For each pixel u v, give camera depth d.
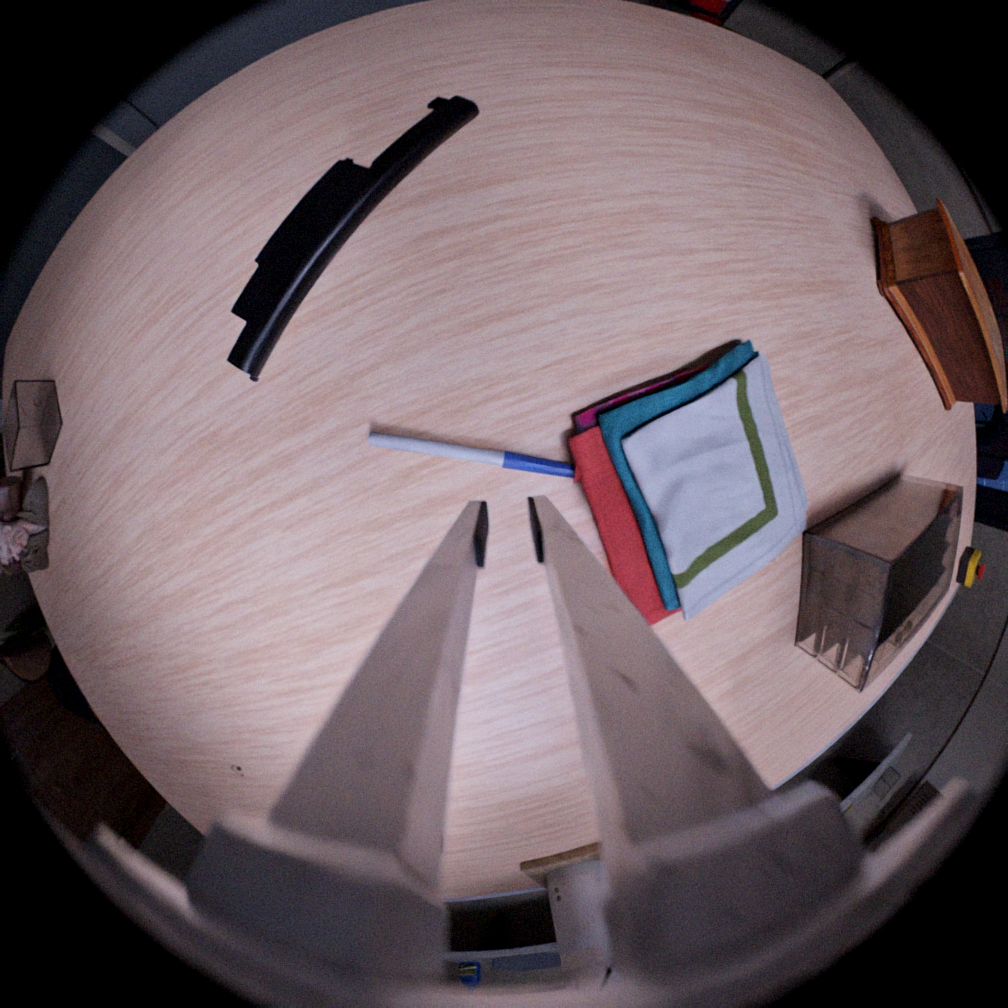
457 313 0.207
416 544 0.232
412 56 0.140
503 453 0.218
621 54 0.149
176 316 0.179
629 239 0.204
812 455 0.247
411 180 0.182
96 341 0.163
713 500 0.227
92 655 0.222
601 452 0.218
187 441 0.202
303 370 0.204
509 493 0.231
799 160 0.184
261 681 0.243
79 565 0.202
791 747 0.335
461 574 0.067
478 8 0.113
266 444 0.210
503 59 0.151
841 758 0.753
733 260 0.210
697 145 0.184
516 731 0.269
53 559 0.193
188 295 0.177
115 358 0.174
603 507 0.220
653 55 0.148
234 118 0.129
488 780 0.281
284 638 0.237
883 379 0.242
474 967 0.462
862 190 0.189
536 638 0.252
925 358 0.233
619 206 0.198
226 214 0.166
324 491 0.220
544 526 0.089
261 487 0.215
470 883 0.337
